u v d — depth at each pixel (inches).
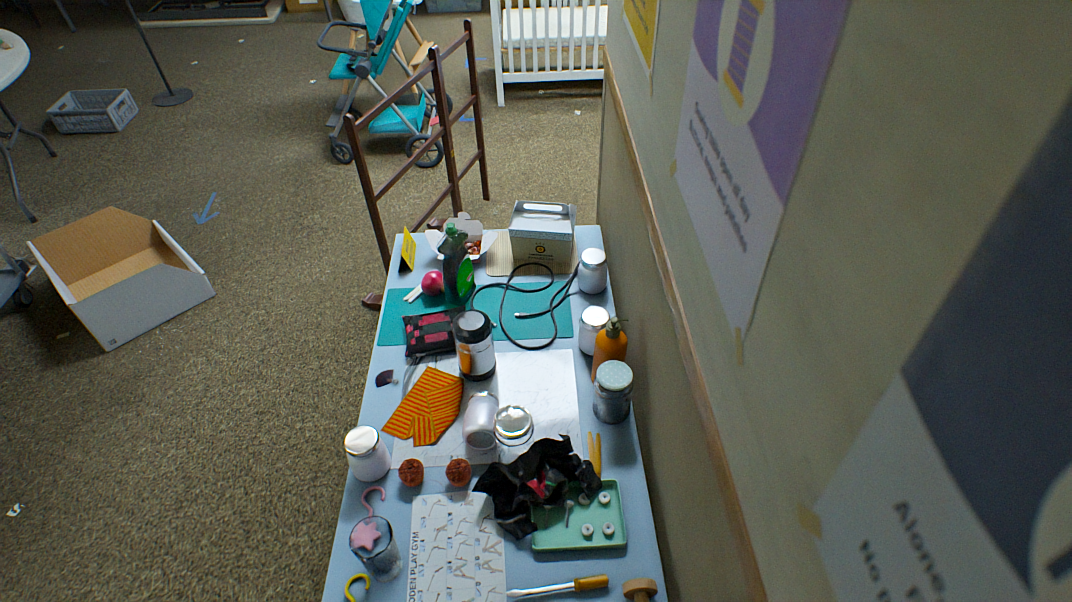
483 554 49.95
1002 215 13.12
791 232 23.86
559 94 170.38
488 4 221.98
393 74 181.38
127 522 82.73
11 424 94.44
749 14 27.01
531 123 158.95
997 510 13.66
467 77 179.08
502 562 49.46
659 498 53.29
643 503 52.91
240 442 91.44
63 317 110.94
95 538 81.21
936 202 15.30
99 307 99.90
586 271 69.46
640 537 50.77
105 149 153.18
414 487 54.35
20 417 95.35
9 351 105.25
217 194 138.17
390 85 176.18
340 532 51.51
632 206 60.06
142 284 103.26
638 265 58.26
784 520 25.90
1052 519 12.20
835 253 20.49
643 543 50.40
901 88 16.50
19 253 124.28
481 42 197.32
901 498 17.30
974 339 14.13
